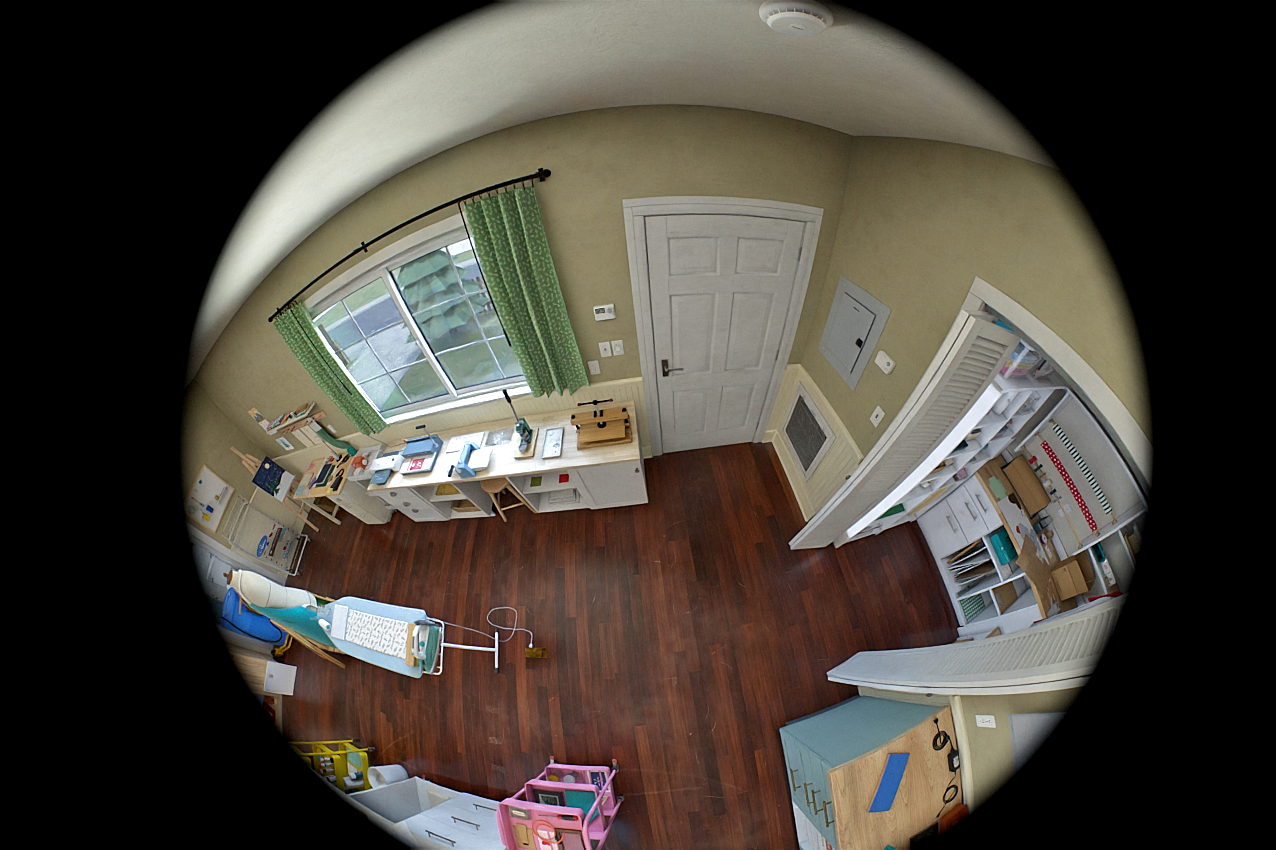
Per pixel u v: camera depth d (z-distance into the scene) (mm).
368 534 2126
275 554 1479
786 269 1432
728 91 524
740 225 1215
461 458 1651
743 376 2088
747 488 2450
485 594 1876
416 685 1288
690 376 2030
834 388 1670
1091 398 244
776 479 2492
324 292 868
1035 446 1116
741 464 2614
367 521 2089
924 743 508
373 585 1781
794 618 1730
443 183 763
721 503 2372
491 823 514
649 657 1626
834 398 1689
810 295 1575
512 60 207
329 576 1731
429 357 1548
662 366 1921
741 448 2731
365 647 823
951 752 411
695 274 1435
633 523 2288
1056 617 508
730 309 1633
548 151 800
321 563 1804
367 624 909
